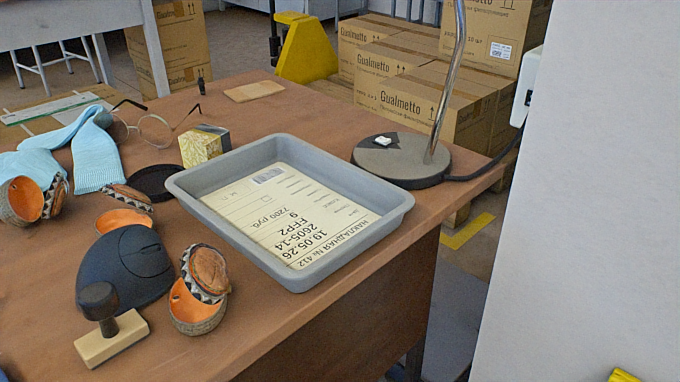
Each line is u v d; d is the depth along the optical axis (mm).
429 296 813
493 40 1835
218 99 931
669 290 513
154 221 608
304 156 693
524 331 677
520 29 1748
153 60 2010
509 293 670
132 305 477
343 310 625
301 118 858
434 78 1846
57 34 1734
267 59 3438
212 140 677
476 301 1372
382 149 712
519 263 638
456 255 1679
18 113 2154
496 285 681
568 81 503
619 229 525
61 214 622
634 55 452
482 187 692
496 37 1822
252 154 692
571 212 557
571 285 595
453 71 590
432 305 1361
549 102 525
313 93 954
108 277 465
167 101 924
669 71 437
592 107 496
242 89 958
